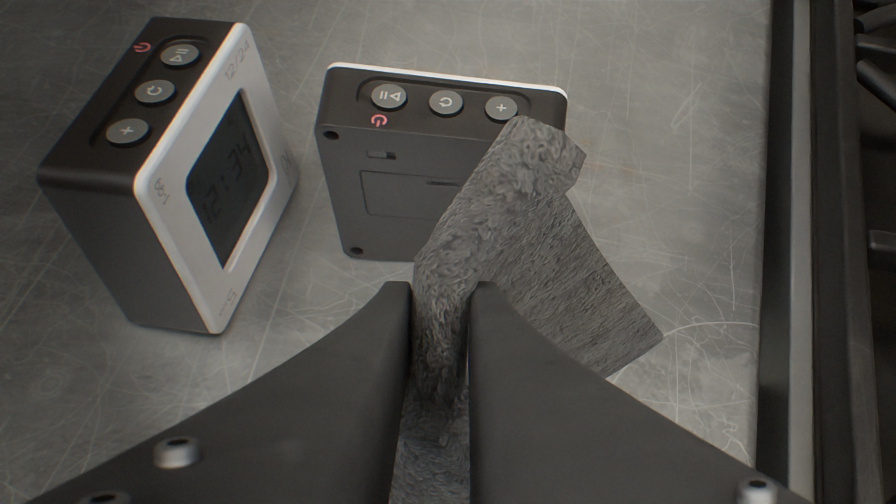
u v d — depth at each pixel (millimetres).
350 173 305
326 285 336
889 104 479
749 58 473
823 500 356
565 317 201
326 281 337
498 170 124
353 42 424
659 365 340
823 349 395
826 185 448
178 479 60
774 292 460
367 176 306
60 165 257
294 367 85
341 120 287
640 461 66
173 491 58
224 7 423
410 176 307
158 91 280
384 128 289
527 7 466
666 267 371
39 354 301
